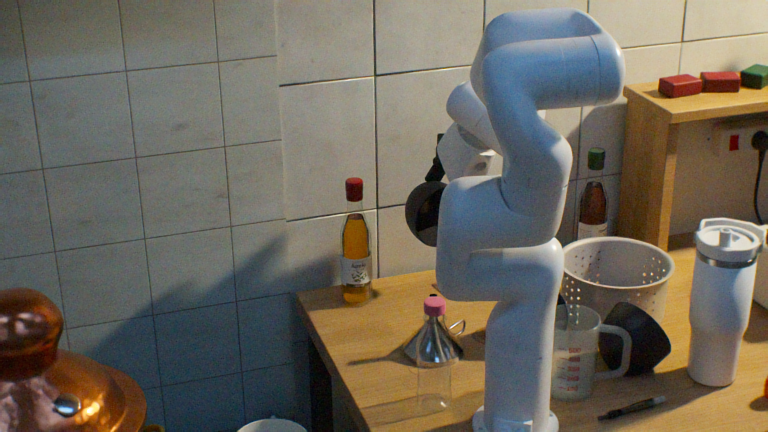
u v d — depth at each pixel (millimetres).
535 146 1309
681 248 2169
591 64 1309
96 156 1835
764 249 1899
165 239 1930
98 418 1501
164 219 1915
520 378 1543
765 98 1990
